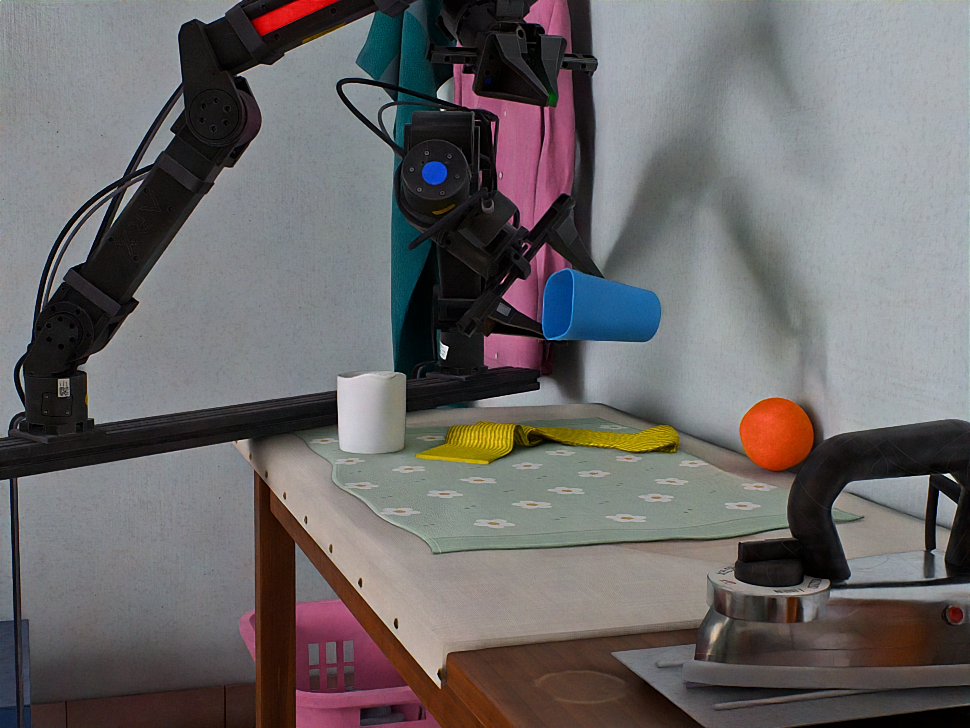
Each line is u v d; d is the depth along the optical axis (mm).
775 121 1484
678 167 1705
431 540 1122
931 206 1234
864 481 1344
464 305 1828
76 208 2581
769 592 765
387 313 2793
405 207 1319
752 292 1541
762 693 777
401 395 1502
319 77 2694
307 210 2717
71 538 2650
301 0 1325
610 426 1690
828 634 774
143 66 2589
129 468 2669
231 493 2737
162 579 2714
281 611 1736
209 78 1321
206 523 2728
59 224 2575
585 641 913
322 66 2693
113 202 1467
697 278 1665
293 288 2727
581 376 2020
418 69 2427
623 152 1859
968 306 1190
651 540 1133
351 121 2723
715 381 1629
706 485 1352
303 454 1497
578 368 2030
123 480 2668
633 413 1851
